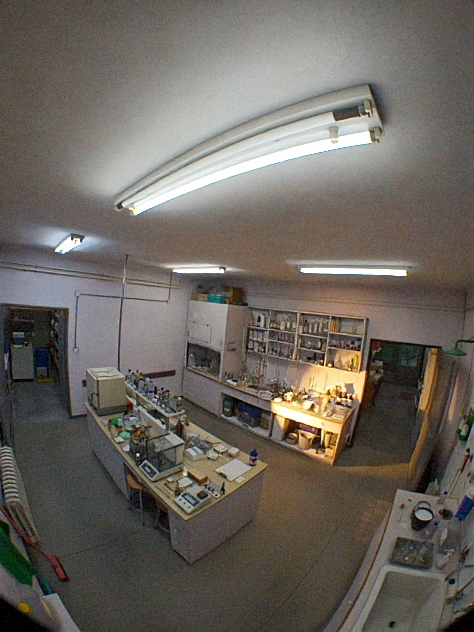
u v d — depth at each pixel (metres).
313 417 3.318
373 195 0.858
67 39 0.211
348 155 0.635
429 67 0.240
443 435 2.451
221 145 0.617
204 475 1.726
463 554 0.461
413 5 0.126
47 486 1.626
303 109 0.442
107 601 0.602
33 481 1.583
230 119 0.545
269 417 4.064
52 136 0.531
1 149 0.503
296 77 0.375
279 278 4.425
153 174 0.842
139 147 0.676
